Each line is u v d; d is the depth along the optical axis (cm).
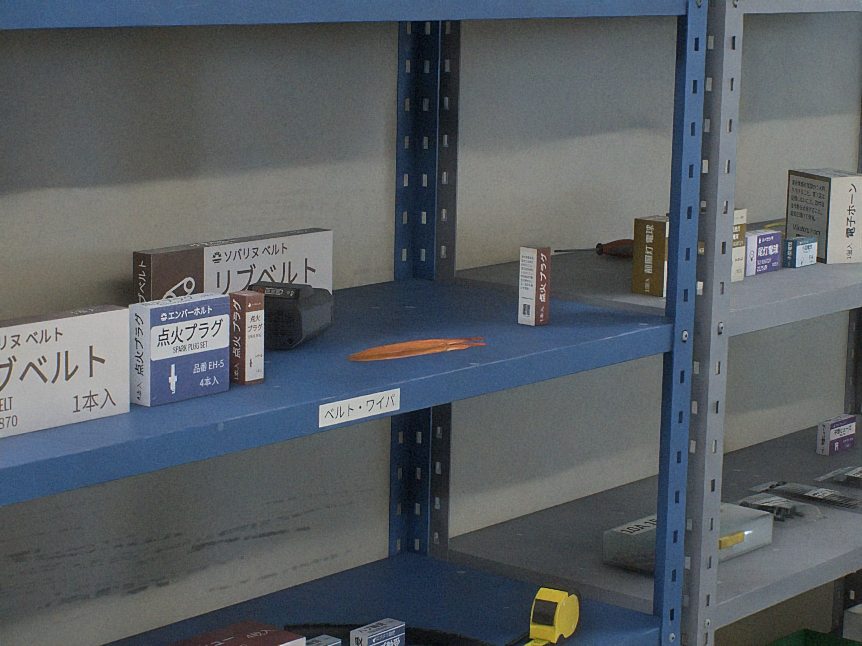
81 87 239.6
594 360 245.5
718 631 361.6
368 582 279.4
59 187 239.0
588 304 269.2
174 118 251.0
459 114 291.2
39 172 236.6
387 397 218.0
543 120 305.9
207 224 257.4
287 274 252.7
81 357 197.2
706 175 261.0
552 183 309.4
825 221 307.9
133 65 245.1
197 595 264.2
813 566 291.7
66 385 196.2
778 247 300.6
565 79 308.6
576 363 242.8
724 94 258.7
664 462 264.9
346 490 283.3
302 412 208.6
